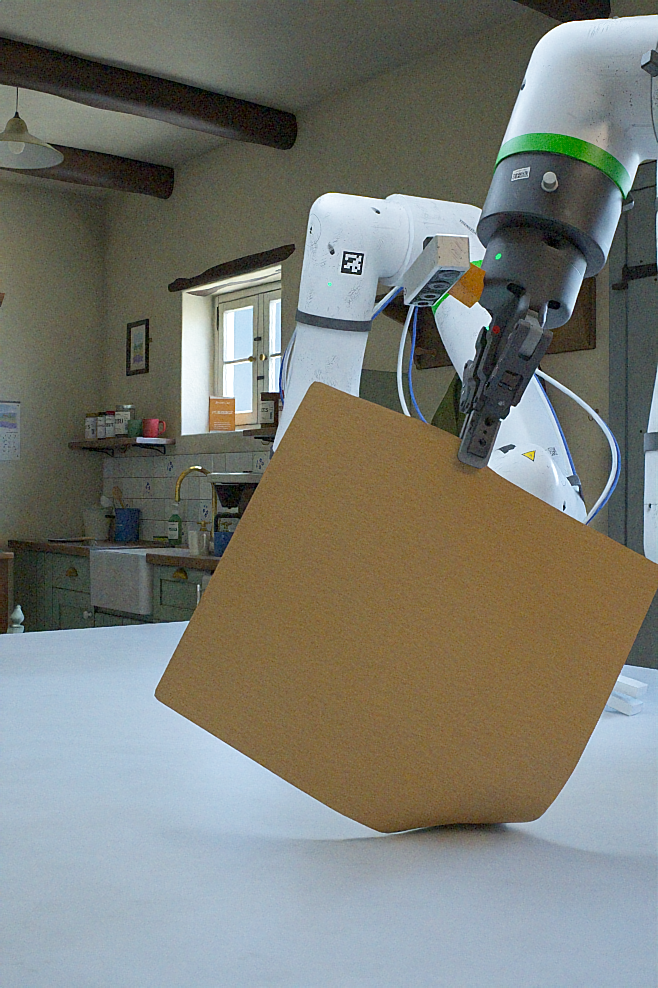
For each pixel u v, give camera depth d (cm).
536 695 75.7
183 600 428.9
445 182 388.2
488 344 80.0
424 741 75.5
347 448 80.8
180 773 93.3
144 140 493.8
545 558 78.5
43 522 570.9
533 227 80.3
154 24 369.1
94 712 118.8
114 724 112.8
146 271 556.6
